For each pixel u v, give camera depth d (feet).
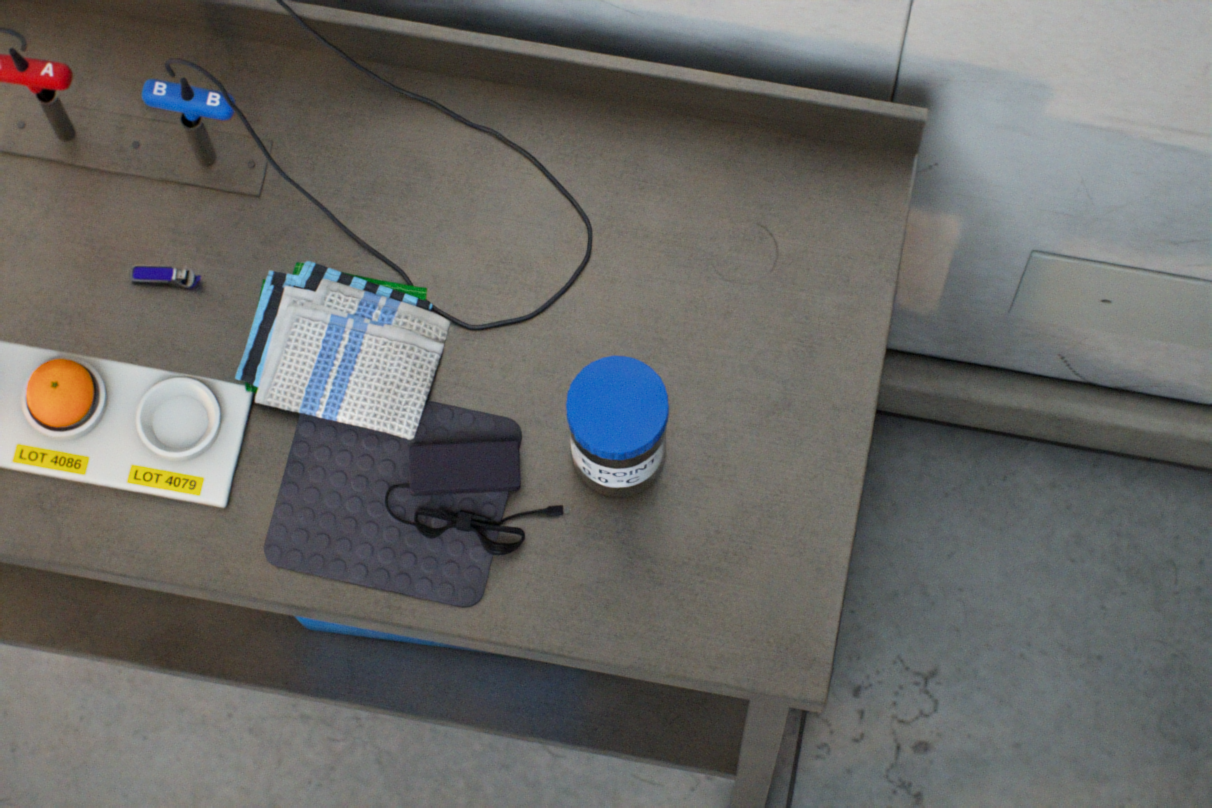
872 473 11.256
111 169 8.584
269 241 8.520
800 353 8.384
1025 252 9.788
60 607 10.214
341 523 8.222
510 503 8.244
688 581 8.161
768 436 8.301
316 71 8.702
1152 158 8.825
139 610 10.207
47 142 8.613
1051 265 9.798
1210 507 11.194
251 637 10.169
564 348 8.398
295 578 8.178
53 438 8.268
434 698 10.088
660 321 8.422
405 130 8.634
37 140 8.616
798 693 8.050
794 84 8.806
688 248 8.497
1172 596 11.078
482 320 8.430
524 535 8.158
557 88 8.625
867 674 10.991
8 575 10.255
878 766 10.873
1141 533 11.163
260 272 8.488
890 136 8.489
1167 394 10.925
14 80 8.163
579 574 8.172
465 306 8.445
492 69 8.581
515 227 8.526
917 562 11.135
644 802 10.839
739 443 8.295
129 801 10.864
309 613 8.187
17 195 8.579
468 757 10.904
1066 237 9.585
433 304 8.448
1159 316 10.071
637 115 8.641
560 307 8.440
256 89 8.684
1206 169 8.827
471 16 8.782
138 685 11.012
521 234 8.518
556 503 8.242
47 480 8.284
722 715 10.056
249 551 8.206
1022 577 11.110
